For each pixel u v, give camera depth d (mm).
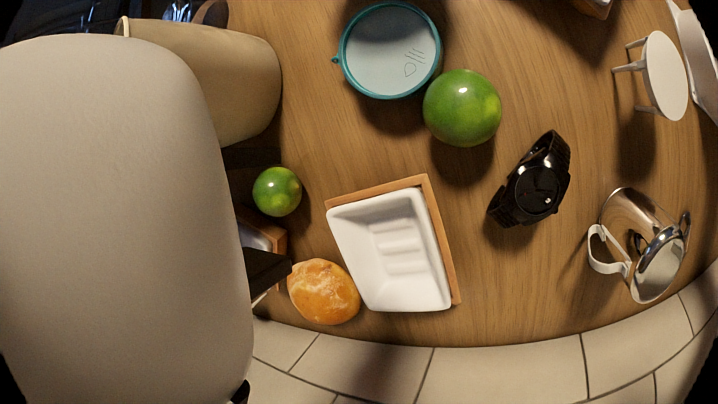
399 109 193
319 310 251
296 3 192
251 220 296
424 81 147
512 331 209
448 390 193
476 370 203
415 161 203
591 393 85
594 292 148
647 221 65
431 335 264
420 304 197
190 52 128
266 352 345
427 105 141
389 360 271
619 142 105
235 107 189
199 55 136
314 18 192
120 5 494
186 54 125
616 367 83
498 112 124
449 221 207
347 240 211
